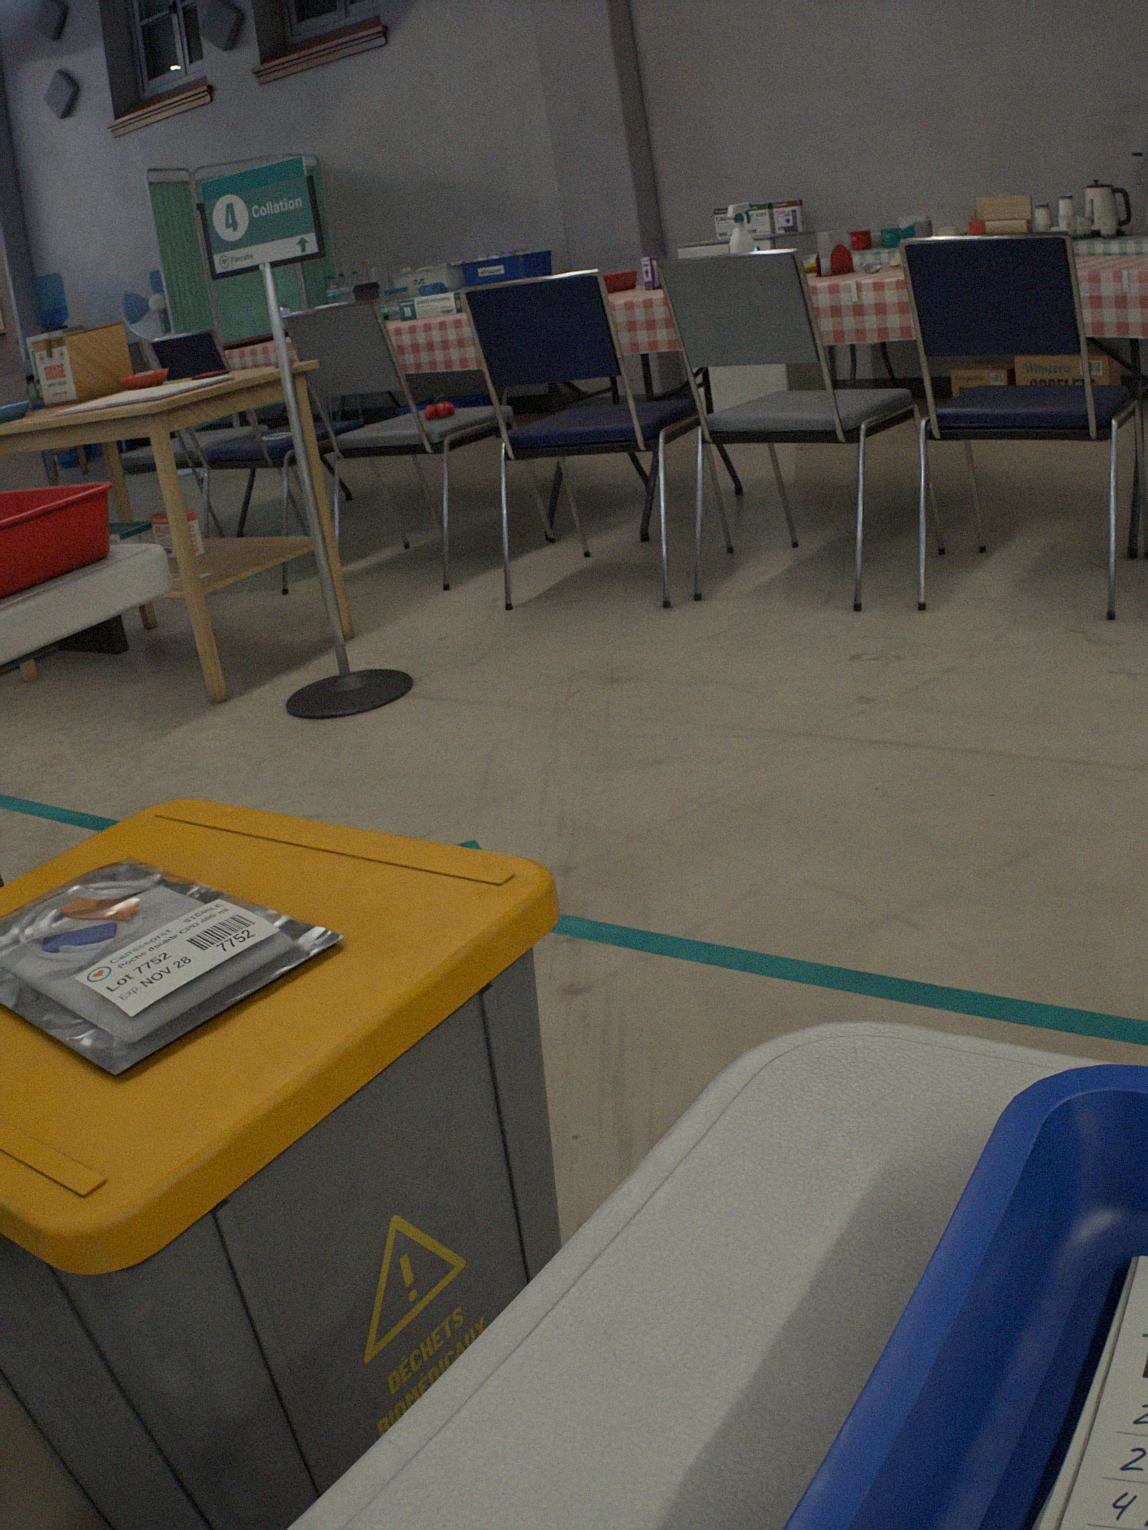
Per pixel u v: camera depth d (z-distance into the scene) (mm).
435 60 6859
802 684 2767
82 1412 782
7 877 2418
